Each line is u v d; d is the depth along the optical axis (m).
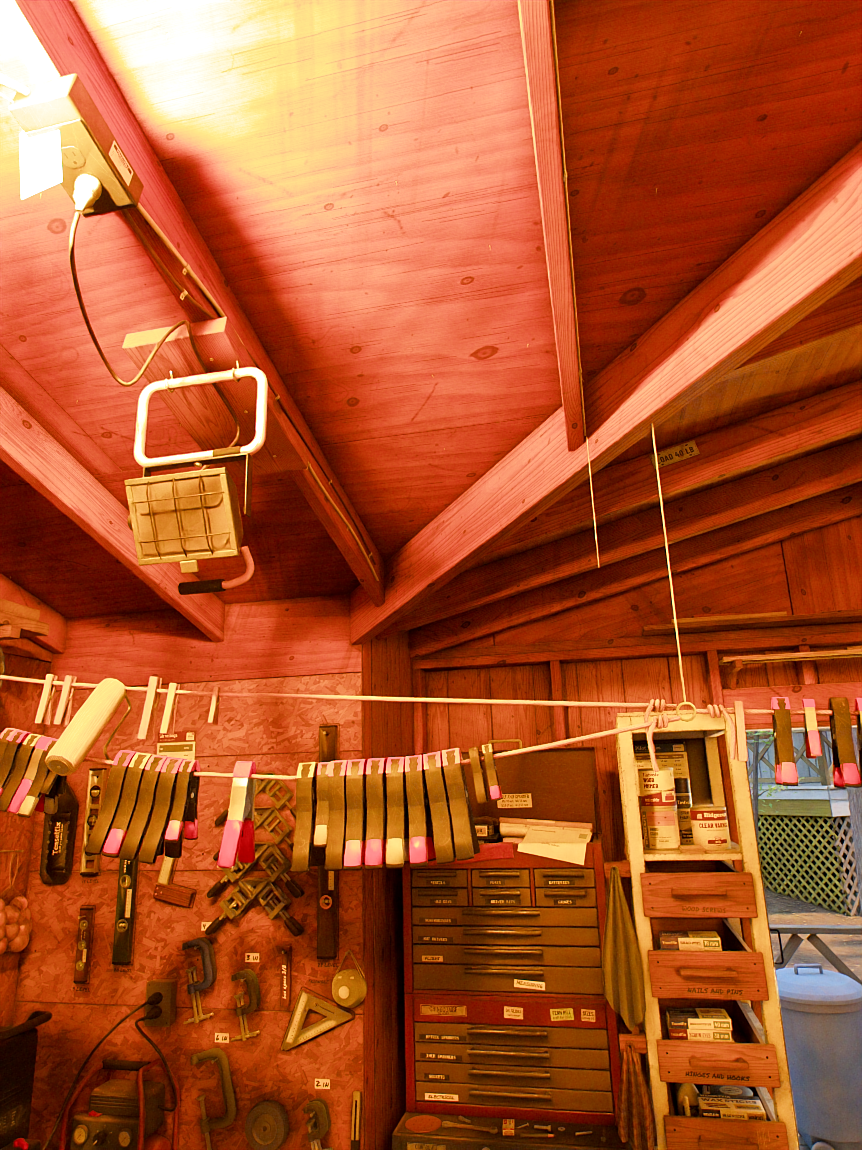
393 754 2.833
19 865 2.592
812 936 4.858
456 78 1.139
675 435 2.092
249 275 1.465
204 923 2.446
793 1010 3.746
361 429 1.859
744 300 1.352
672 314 1.495
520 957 2.380
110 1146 2.130
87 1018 2.453
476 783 1.377
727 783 2.839
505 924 2.414
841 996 3.677
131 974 2.458
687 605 3.126
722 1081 2.012
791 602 3.038
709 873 2.146
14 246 1.421
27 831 2.641
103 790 2.634
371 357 1.646
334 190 1.304
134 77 1.150
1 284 1.499
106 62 1.132
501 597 2.674
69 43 1.051
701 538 3.057
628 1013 2.086
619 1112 2.037
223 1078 2.287
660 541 2.591
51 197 1.330
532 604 3.145
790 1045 3.745
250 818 1.473
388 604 2.365
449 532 2.108
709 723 2.270
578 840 2.460
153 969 2.446
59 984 2.504
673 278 1.445
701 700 3.019
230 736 2.593
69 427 1.881
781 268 1.295
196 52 1.117
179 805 1.449
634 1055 2.065
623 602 3.189
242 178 1.289
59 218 1.366
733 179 1.268
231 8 1.065
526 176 1.273
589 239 1.375
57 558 2.467
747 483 2.575
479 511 1.993
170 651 2.729
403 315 1.541
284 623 2.656
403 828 1.360
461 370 1.673
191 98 1.175
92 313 1.558
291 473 1.799
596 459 1.647
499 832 2.816
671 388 1.474
